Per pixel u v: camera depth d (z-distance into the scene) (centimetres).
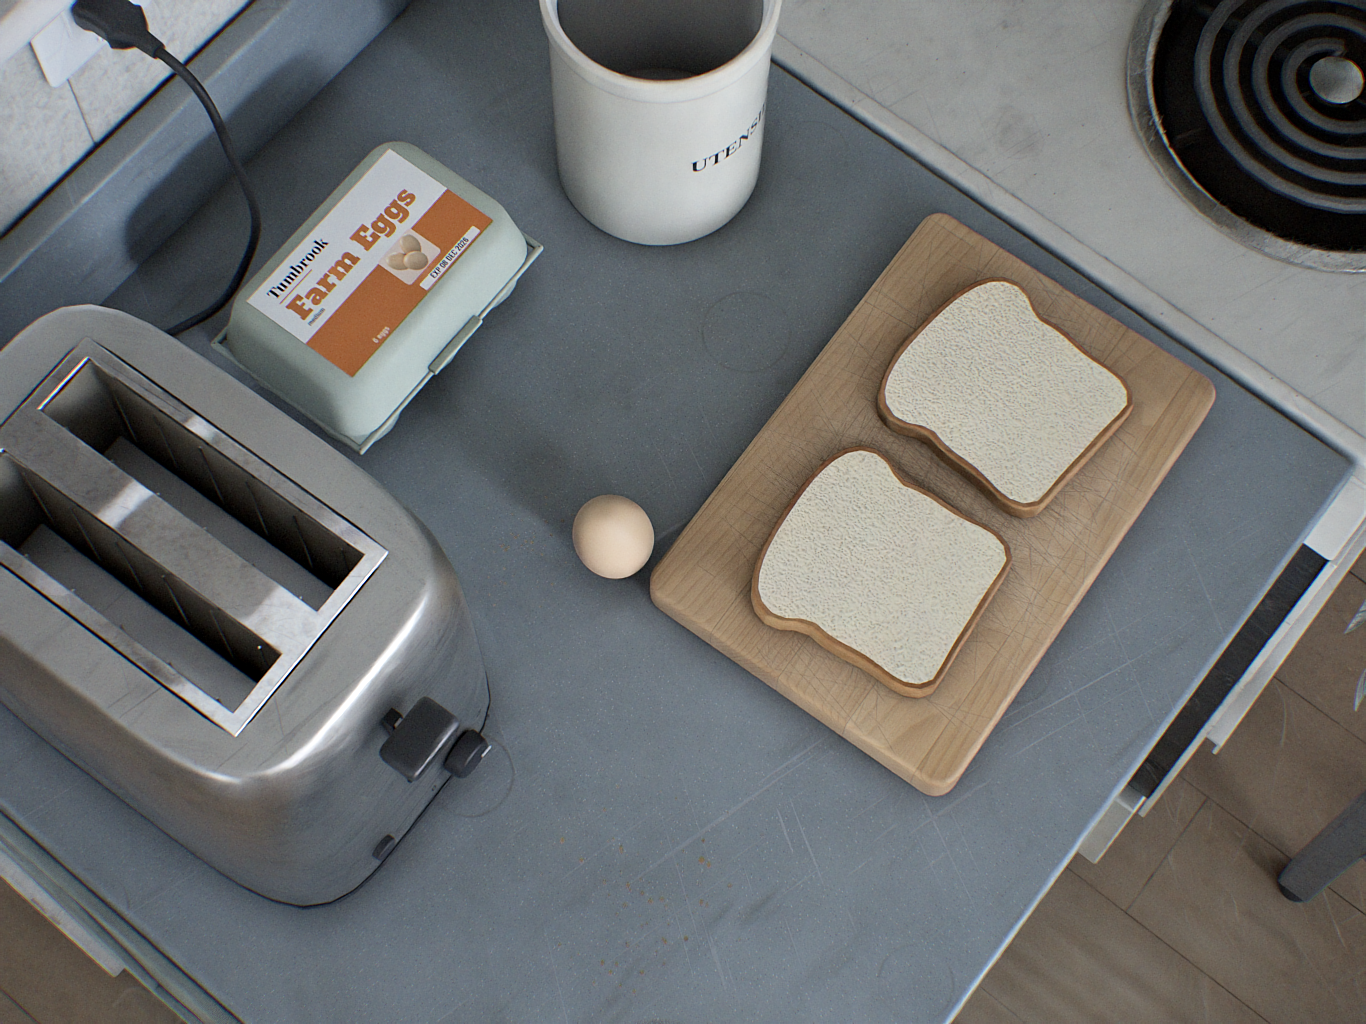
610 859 110.7
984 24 131.5
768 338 122.4
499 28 130.0
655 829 111.3
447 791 111.8
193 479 105.6
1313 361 123.2
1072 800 112.5
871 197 126.1
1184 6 132.4
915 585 113.1
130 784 102.0
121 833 110.6
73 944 199.6
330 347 113.7
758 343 122.3
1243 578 117.5
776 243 124.8
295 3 119.9
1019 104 129.3
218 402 99.0
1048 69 130.4
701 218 122.5
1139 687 114.9
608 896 109.9
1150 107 128.9
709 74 109.9
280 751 92.8
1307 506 119.2
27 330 100.3
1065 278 124.4
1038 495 115.2
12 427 98.1
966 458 116.0
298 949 108.5
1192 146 130.9
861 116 128.6
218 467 100.5
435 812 111.4
